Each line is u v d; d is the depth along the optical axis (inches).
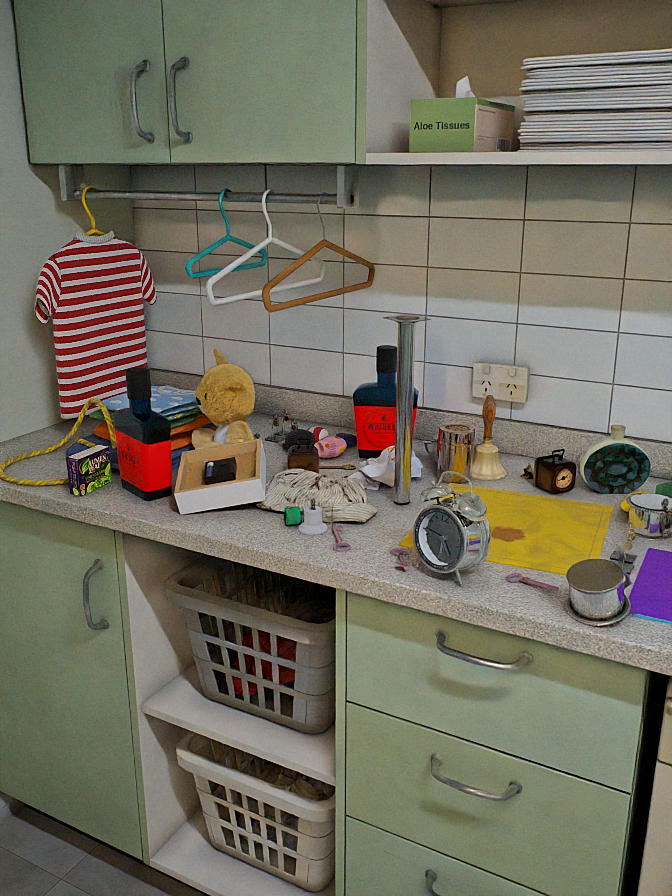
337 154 56.79
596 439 66.20
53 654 68.20
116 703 65.99
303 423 78.42
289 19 55.83
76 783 71.55
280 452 70.41
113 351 75.94
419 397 73.14
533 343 66.97
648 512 53.54
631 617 44.65
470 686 49.53
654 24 56.49
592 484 61.26
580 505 59.03
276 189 74.37
